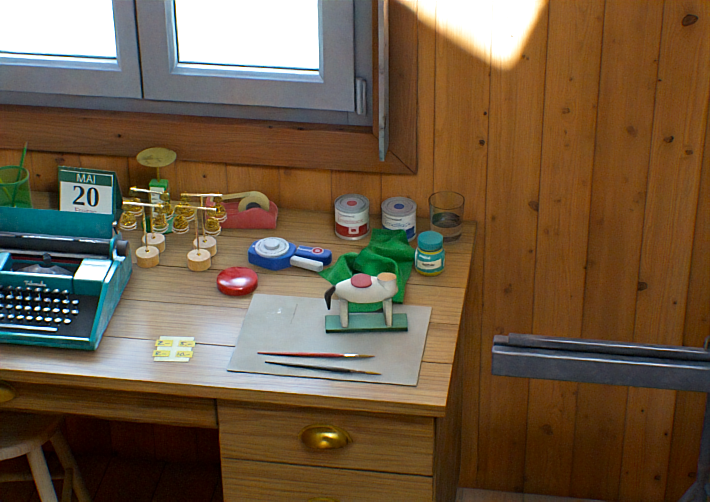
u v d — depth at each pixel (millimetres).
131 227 3658
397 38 3443
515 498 4027
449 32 3437
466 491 4051
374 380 3178
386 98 3483
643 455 3926
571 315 3752
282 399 3166
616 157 3528
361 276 3278
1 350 3283
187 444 4124
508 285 3737
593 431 3912
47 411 3332
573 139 3522
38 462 3575
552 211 3620
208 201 3638
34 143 3713
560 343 3331
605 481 3983
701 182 3528
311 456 3258
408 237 3585
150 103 3656
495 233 3671
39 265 3424
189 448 4130
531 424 3929
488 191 3619
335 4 3444
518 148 3553
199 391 3187
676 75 3410
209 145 3646
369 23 3475
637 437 3901
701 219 3574
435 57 3473
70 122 3670
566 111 3490
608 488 3993
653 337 3750
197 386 3182
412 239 3596
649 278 3671
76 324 3299
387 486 3268
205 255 3514
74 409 3308
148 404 3272
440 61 3475
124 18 3537
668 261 3641
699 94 3424
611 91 3451
